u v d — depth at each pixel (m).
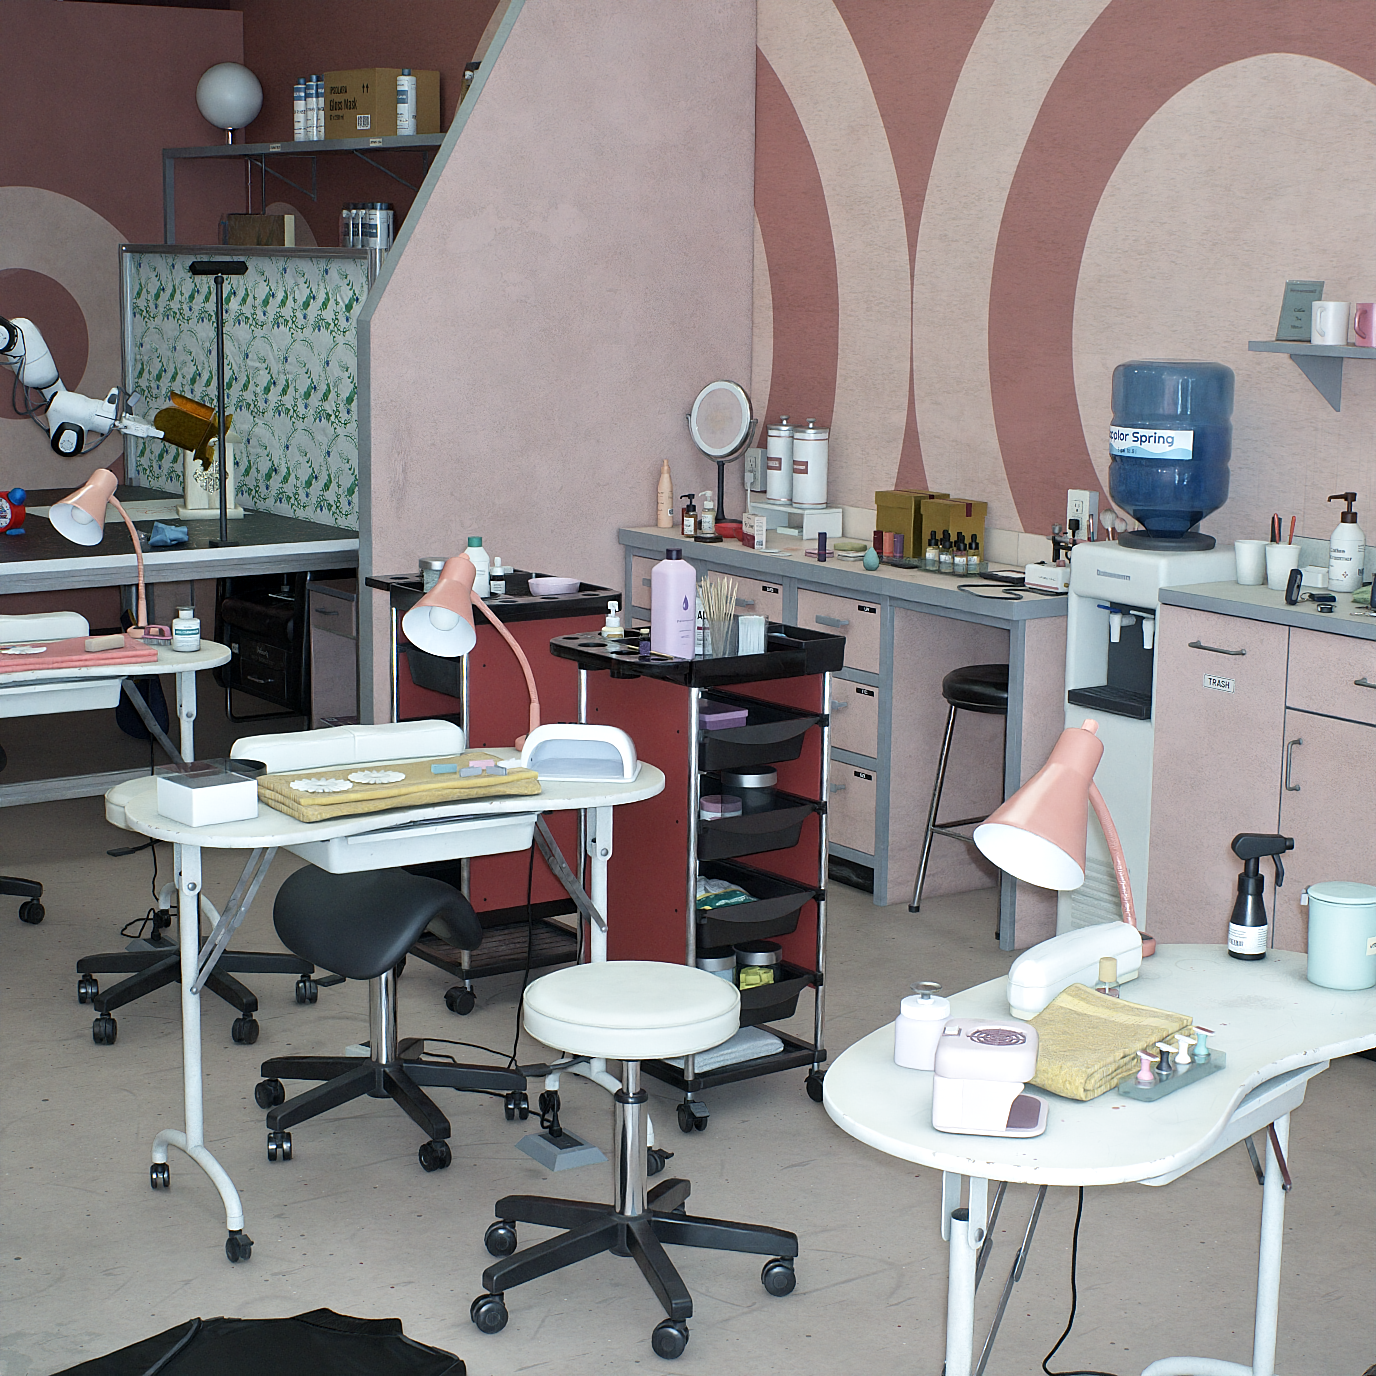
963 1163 2.610
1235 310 5.714
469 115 6.622
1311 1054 2.969
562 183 6.813
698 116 7.024
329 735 4.444
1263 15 5.562
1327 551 5.535
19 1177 4.421
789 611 6.493
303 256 7.161
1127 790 5.606
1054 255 6.185
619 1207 3.940
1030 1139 2.666
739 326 7.209
